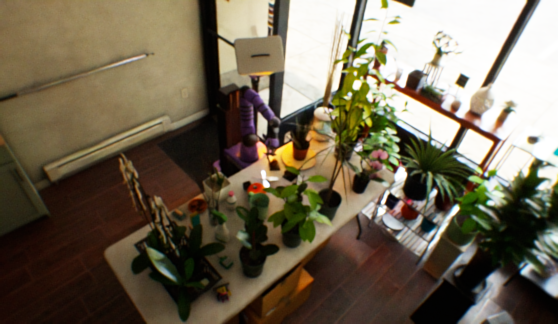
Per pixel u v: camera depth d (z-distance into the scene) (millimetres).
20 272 2629
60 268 2672
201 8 3321
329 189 2091
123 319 2440
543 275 2626
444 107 2616
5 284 2559
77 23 2667
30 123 2826
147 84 3374
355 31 3378
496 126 2490
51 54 2660
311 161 2595
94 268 2691
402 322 2560
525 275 2659
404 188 2728
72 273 2650
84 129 3176
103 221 3001
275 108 3211
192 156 3623
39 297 2508
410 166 2485
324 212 2167
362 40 2156
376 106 2619
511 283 2845
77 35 2712
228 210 2261
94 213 3050
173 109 3759
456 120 2585
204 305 1815
